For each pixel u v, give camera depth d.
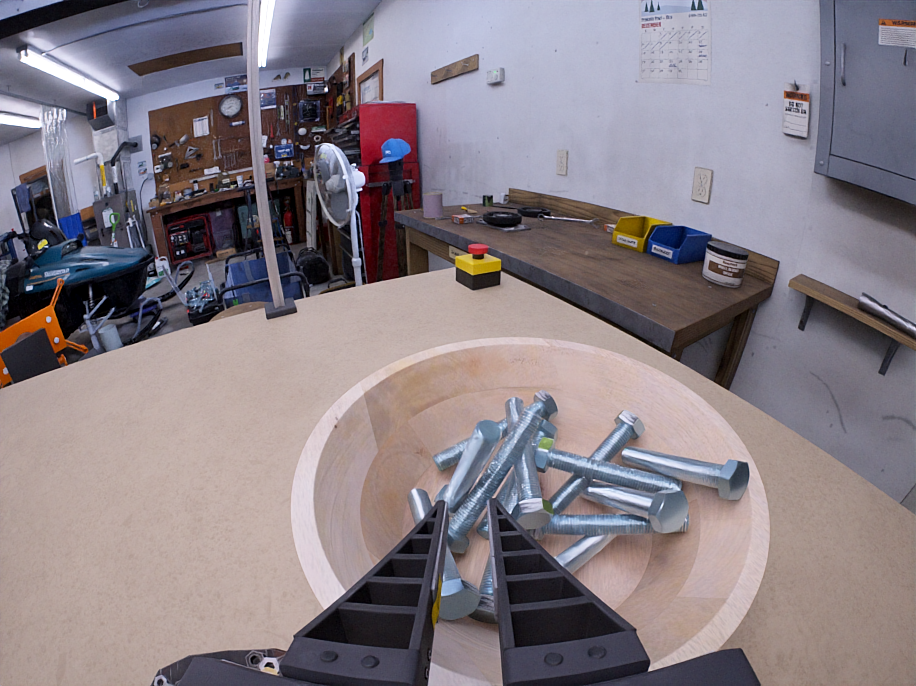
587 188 1.365
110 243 3.516
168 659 0.148
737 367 0.967
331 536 0.176
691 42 0.758
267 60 3.702
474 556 0.241
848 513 0.223
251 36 0.417
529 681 0.064
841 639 0.126
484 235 1.104
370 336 0.575
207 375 0.473
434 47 1.995
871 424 0.580
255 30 0.415
